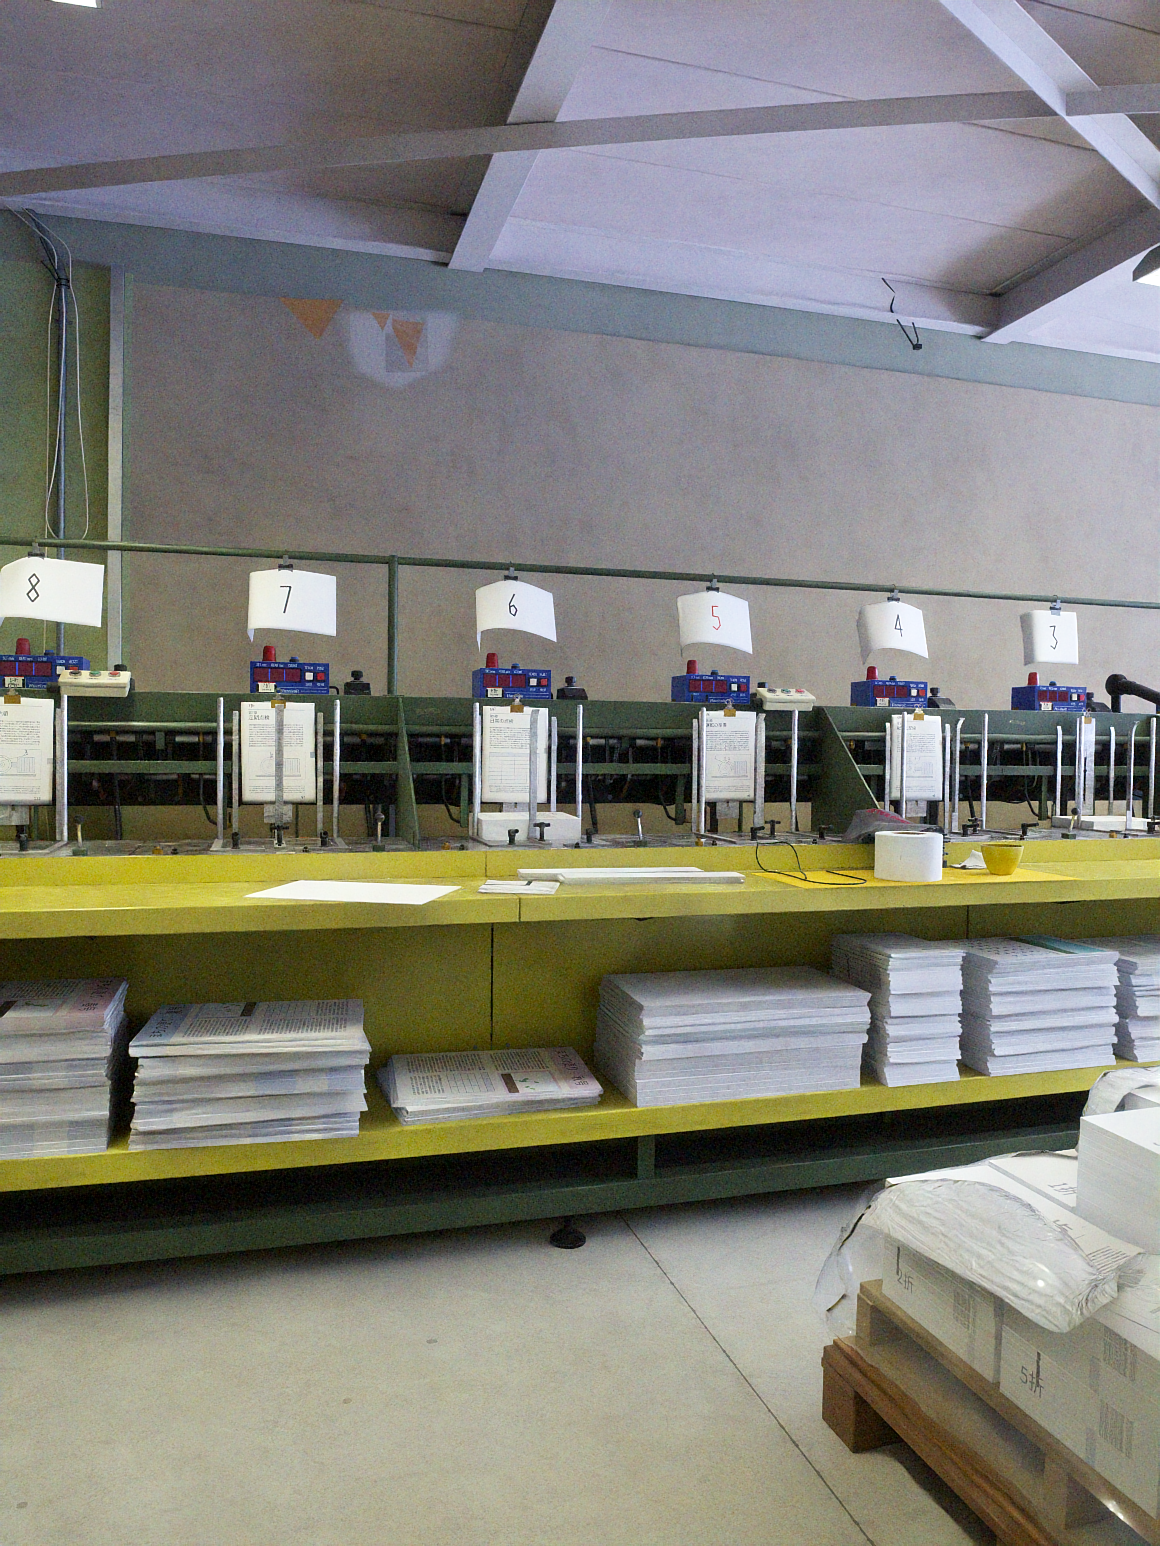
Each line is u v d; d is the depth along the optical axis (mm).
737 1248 2351
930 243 4144
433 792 3253
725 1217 2508
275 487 3852
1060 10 2788
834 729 3230
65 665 2836
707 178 3691
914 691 3540
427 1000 2580
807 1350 1949
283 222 3787
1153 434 4909
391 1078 2381
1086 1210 1555
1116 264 3876
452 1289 2160
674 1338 1987
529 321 4100
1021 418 4707
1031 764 3665
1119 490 4864
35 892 2178
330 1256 2291
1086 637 4837
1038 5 2769
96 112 3302
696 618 3323
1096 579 4843
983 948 2719
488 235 3730
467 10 2832
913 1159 2585
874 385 4502
